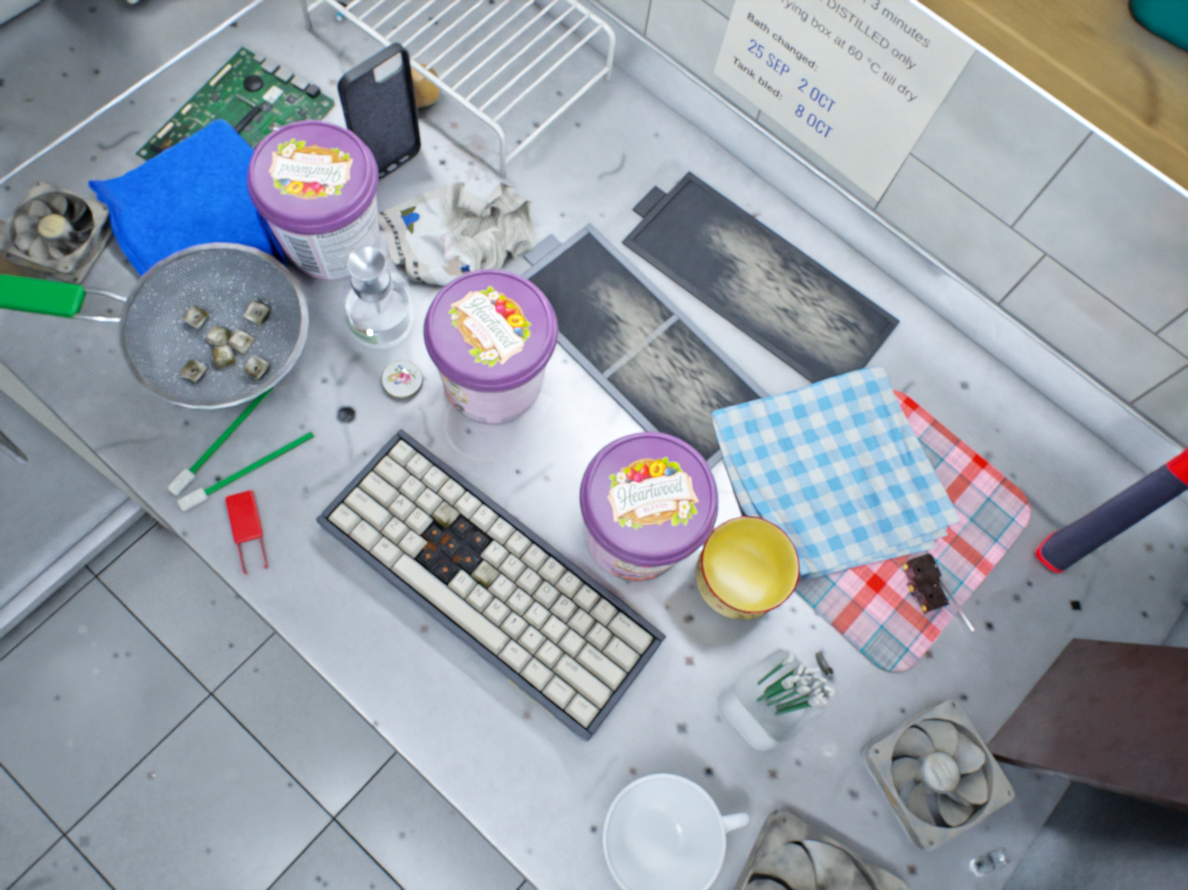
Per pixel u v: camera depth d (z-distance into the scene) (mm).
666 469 799
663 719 839
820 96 908
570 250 990
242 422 902
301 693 1685
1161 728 726
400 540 858
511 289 845
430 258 975
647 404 938
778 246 1011
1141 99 469
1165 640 897
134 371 846
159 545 1754
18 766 1609
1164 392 876
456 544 854
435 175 1011
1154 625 904
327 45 1057
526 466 909
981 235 894
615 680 819
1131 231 781
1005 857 822
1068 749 776
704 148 1050
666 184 1030
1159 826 724
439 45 1069
